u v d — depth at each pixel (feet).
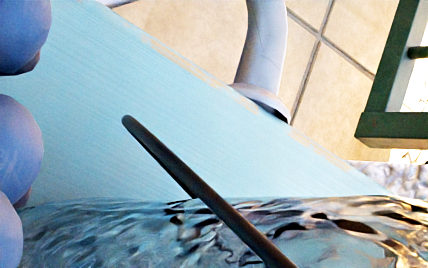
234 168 0.745
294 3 3.201
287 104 3.188
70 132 0.644
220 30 2.982
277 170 0.777
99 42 0.658
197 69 0.720
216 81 0.733
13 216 0.243
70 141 0.644
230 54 3.013
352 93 3.406
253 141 0.758
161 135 0.696
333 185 0.822
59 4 0.636
